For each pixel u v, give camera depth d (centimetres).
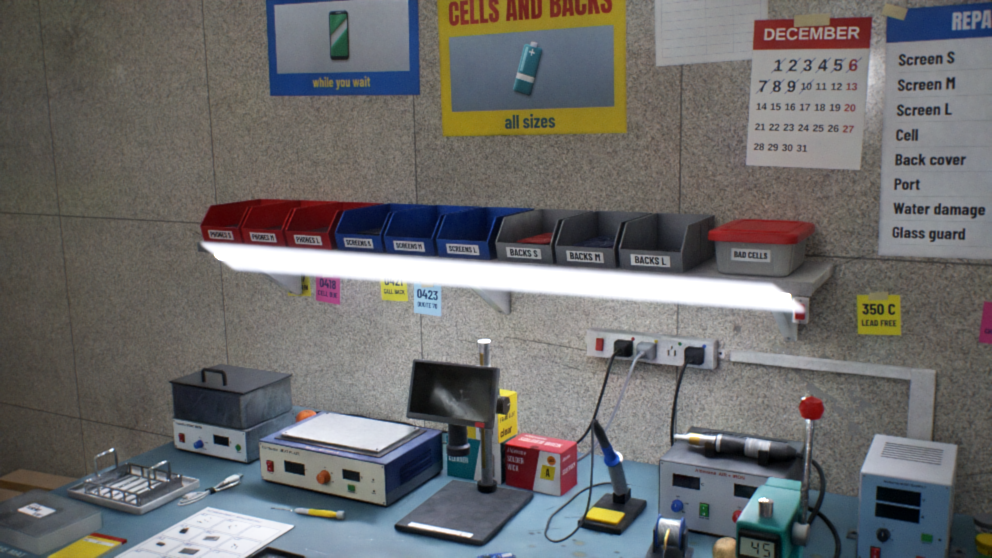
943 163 161.1
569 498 177.3
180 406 203.3
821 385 177.2
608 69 186.1
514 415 186.3
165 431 264.0
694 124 180.1
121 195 256.3
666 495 162.5
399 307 219.4
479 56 198.8
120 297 263.4
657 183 185.5
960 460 168.0
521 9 192.5
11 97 270.7
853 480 177.4
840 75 166.4
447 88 203.6
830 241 172.1
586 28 186.8
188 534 164.5
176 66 239.1
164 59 240.6
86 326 272.2
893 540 147.8
